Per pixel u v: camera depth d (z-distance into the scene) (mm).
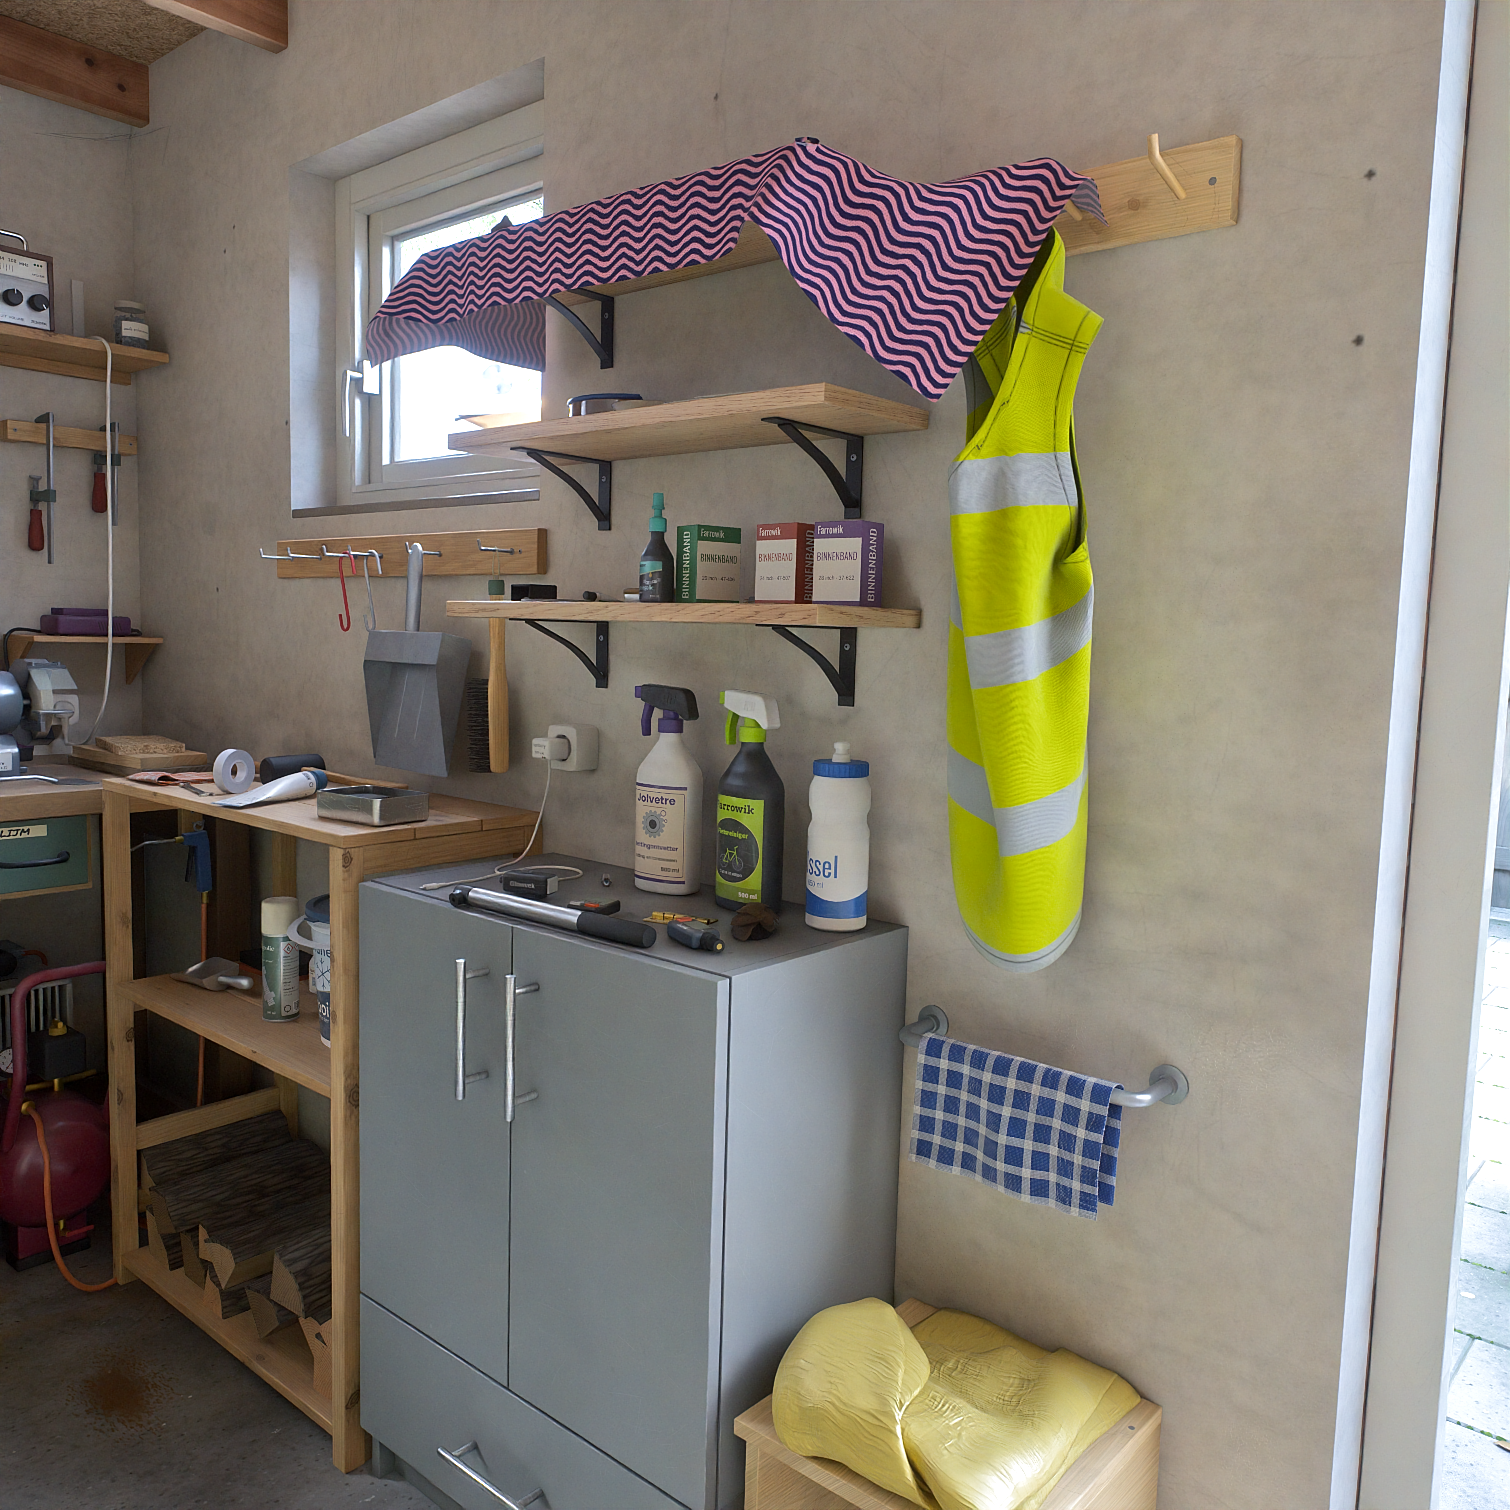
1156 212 1247
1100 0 1292
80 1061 2355
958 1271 1494
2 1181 2218
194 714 2704
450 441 1724
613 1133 1371
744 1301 1329
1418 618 1195
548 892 1590
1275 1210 1244
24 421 2583
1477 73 1171
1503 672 1190
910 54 1444
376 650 2073
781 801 1539
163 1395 1946
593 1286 1407
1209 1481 1304
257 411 2457
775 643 1625
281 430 2402
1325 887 1196
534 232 1511
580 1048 1399
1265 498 1212
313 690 2378
